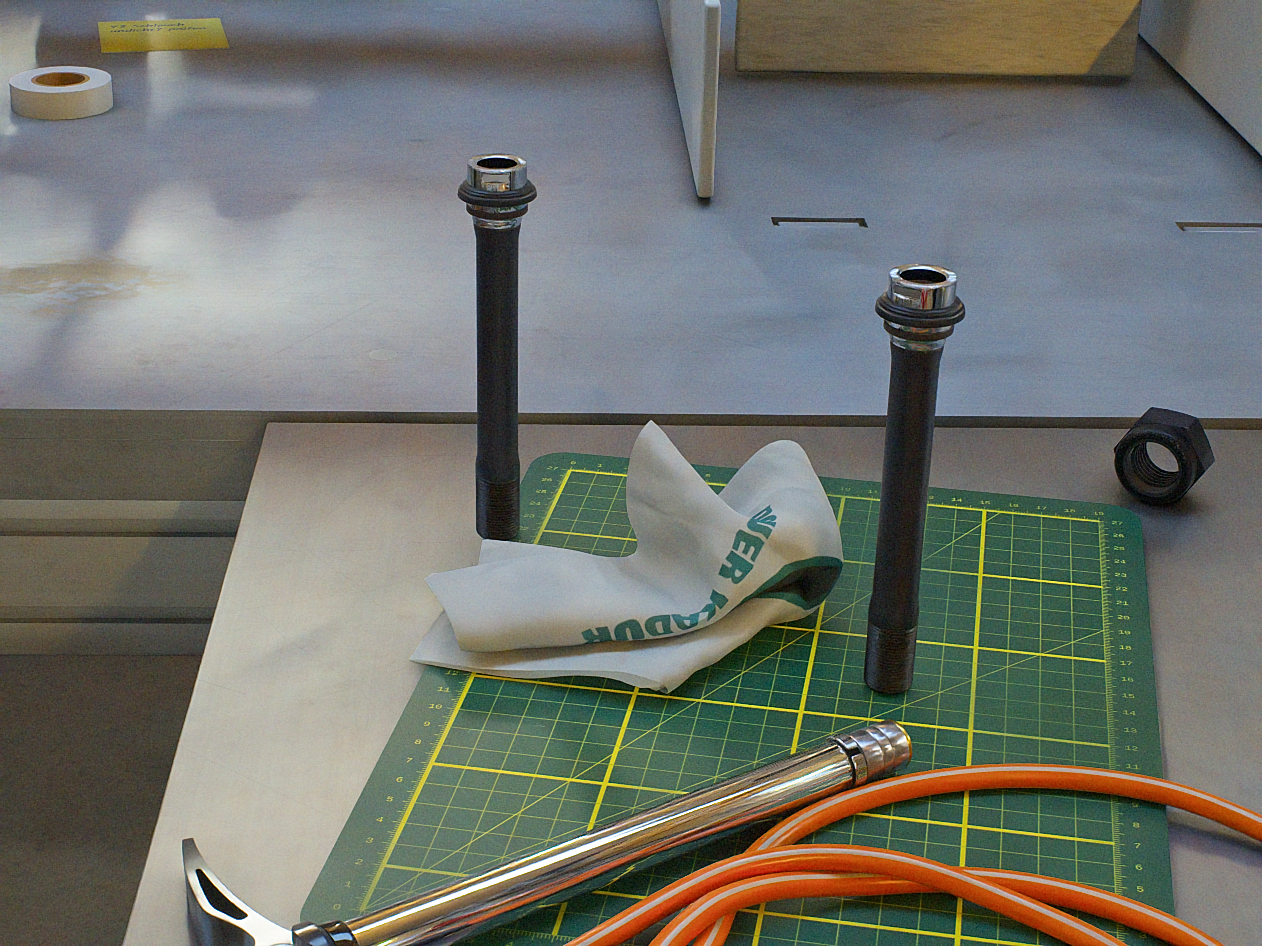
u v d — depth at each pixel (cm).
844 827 59.5
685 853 57.4
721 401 86.0
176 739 199.4
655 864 56.8
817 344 91.8
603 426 84.1
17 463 84.6
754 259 101.2
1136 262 102.2
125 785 192.4
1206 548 76.0
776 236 104.2
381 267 98.9
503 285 70.4
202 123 118.7
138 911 55.8
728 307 95.4
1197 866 58.8
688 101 114.8
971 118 123.5
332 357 89.1
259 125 118.6
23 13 139.8
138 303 94.0
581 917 55.6
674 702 65.2
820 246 103.0
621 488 78.4
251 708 64.8
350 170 111.8
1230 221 108.0
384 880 56.8
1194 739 64.6
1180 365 90.7
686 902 55.0
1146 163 116.5
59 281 96.2
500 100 124.3
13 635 89.9
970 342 92.4
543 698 65.2
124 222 103.6
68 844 184.2
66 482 85.1
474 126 119.5
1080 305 96.8
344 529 75.6
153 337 90.6
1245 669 68.5
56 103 118.3
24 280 96.0
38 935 173.0
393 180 110.5
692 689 65.9
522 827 59.1
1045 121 123.4
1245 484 80.8
